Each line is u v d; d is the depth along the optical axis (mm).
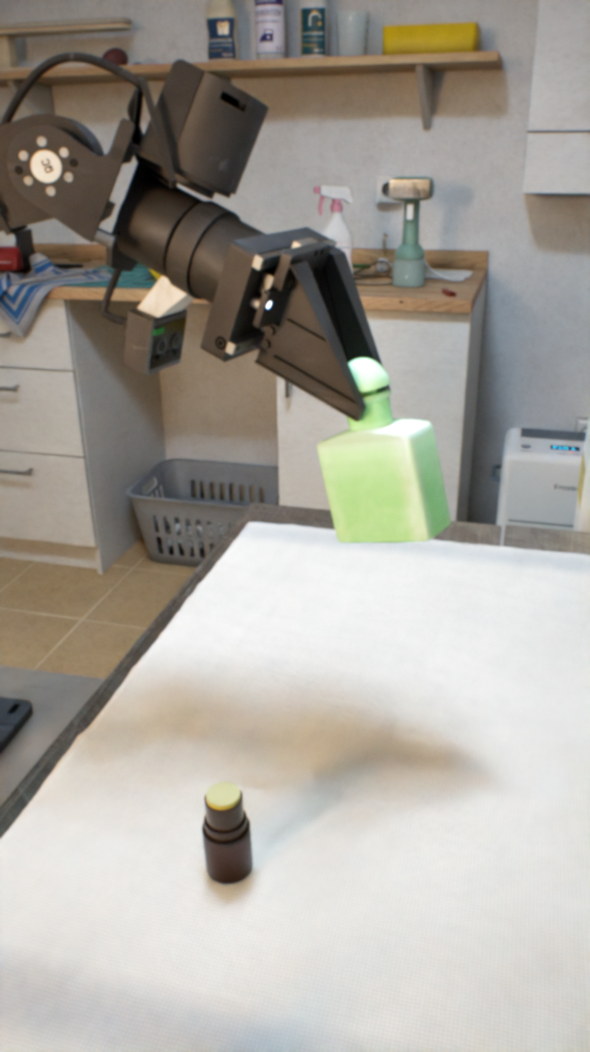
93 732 616
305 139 2463
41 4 2499
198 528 2805
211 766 579
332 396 521
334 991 422
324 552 886
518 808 539
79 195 506
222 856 475
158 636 740
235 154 519
